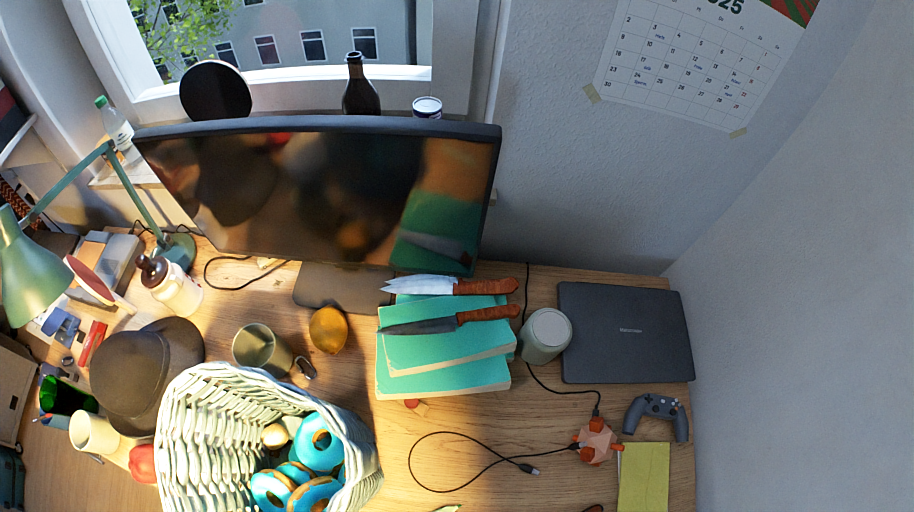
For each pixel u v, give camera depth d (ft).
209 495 1.020
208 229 1.786
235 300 2.215
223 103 1.723
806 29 0.791
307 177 1.370
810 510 0.801
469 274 2.002
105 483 2.870
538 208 2.205
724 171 1.671
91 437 1.266
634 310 2.259
